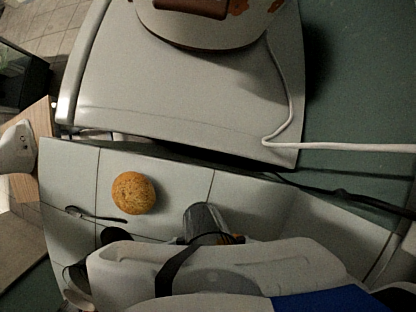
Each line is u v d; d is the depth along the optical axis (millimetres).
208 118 223
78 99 232
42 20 923
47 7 890
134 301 67
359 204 100
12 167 354
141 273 70
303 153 235
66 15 911
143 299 65
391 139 64
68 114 243
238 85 210
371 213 81
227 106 217
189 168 236
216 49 178
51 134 423
